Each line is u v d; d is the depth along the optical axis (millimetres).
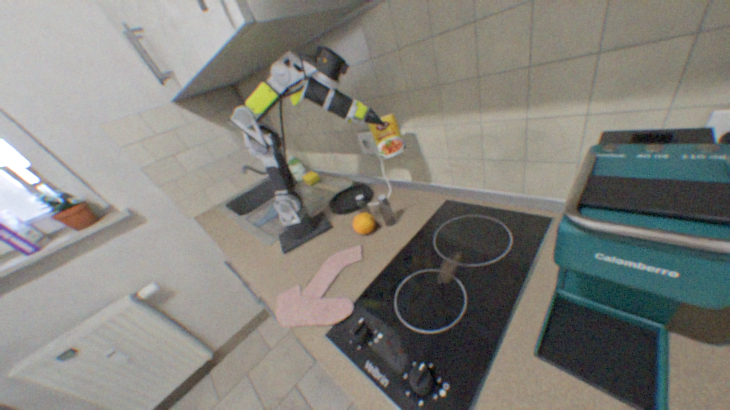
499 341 381
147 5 649
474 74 522
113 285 1165
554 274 448
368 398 373
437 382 359
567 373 320
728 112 336
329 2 515
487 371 353
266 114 637
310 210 985
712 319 330
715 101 344
